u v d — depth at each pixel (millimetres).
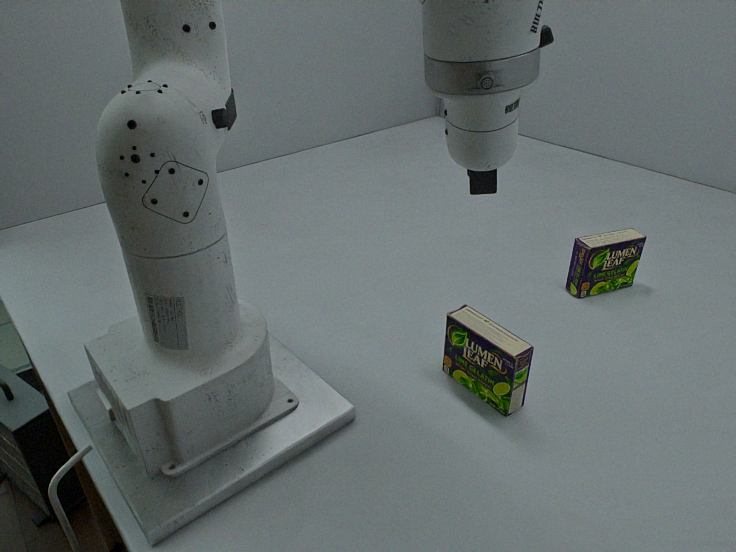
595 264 662
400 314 657
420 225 863
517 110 377
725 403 527
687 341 610
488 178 406
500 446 484
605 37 1046
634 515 425
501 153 378
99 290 706
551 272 739
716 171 979
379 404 529
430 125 1333
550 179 1027
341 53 1145
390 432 499
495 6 323
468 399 534
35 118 830
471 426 505
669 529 415
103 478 457
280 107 1101
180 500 420
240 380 448
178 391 415
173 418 417
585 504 434
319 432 483
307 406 505
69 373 570
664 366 574
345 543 407
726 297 684
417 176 1043
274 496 442
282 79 1079
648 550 400
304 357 590
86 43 836
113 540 1212
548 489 446
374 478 456
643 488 446
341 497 441
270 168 1085
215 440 455
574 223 866
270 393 499
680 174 1027
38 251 797
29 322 647
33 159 850
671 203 931
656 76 1001
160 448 433
